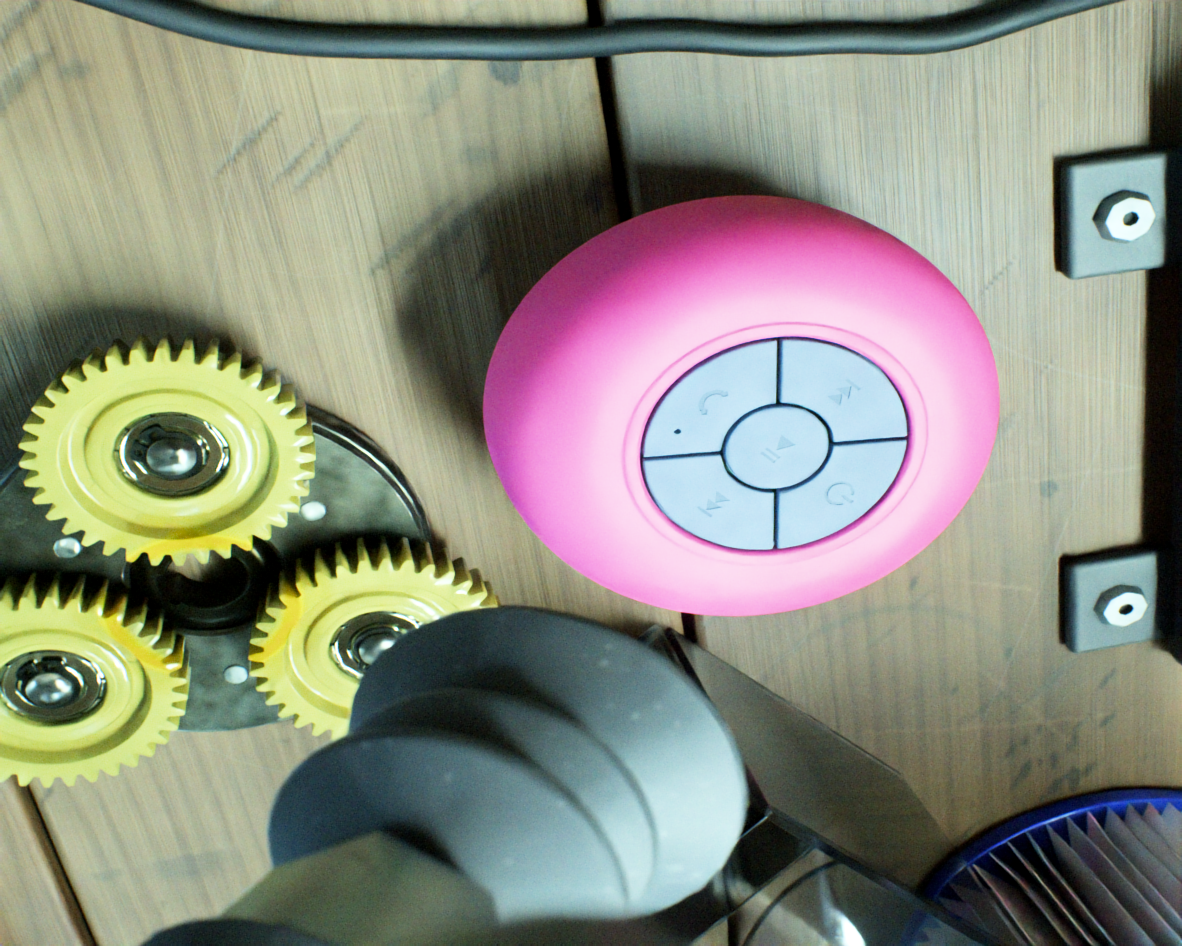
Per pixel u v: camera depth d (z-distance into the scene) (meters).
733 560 0.252
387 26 0.254
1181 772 0.367
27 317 0.265
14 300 0.263
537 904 0.074
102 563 0.274
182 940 0.063
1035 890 0.356
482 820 0.073
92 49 0.247
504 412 0.245
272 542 0.279
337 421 0.279
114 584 0.276
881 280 0.237
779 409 0.241
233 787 0.316
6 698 0.272
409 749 0.075
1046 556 0.330
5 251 0.259
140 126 0.254
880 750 0.346
